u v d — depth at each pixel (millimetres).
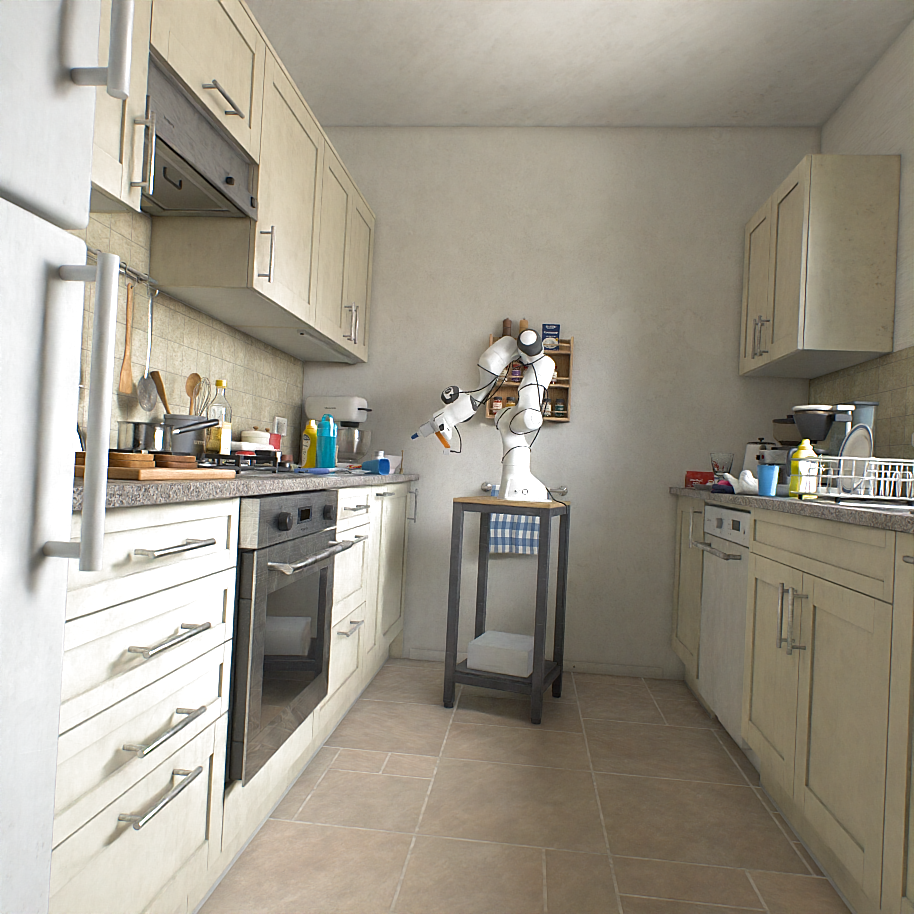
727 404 3353
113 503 931
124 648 1059
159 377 2103
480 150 3500
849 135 3021
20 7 688
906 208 2518
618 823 1944
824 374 3139
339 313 3019
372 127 3559
